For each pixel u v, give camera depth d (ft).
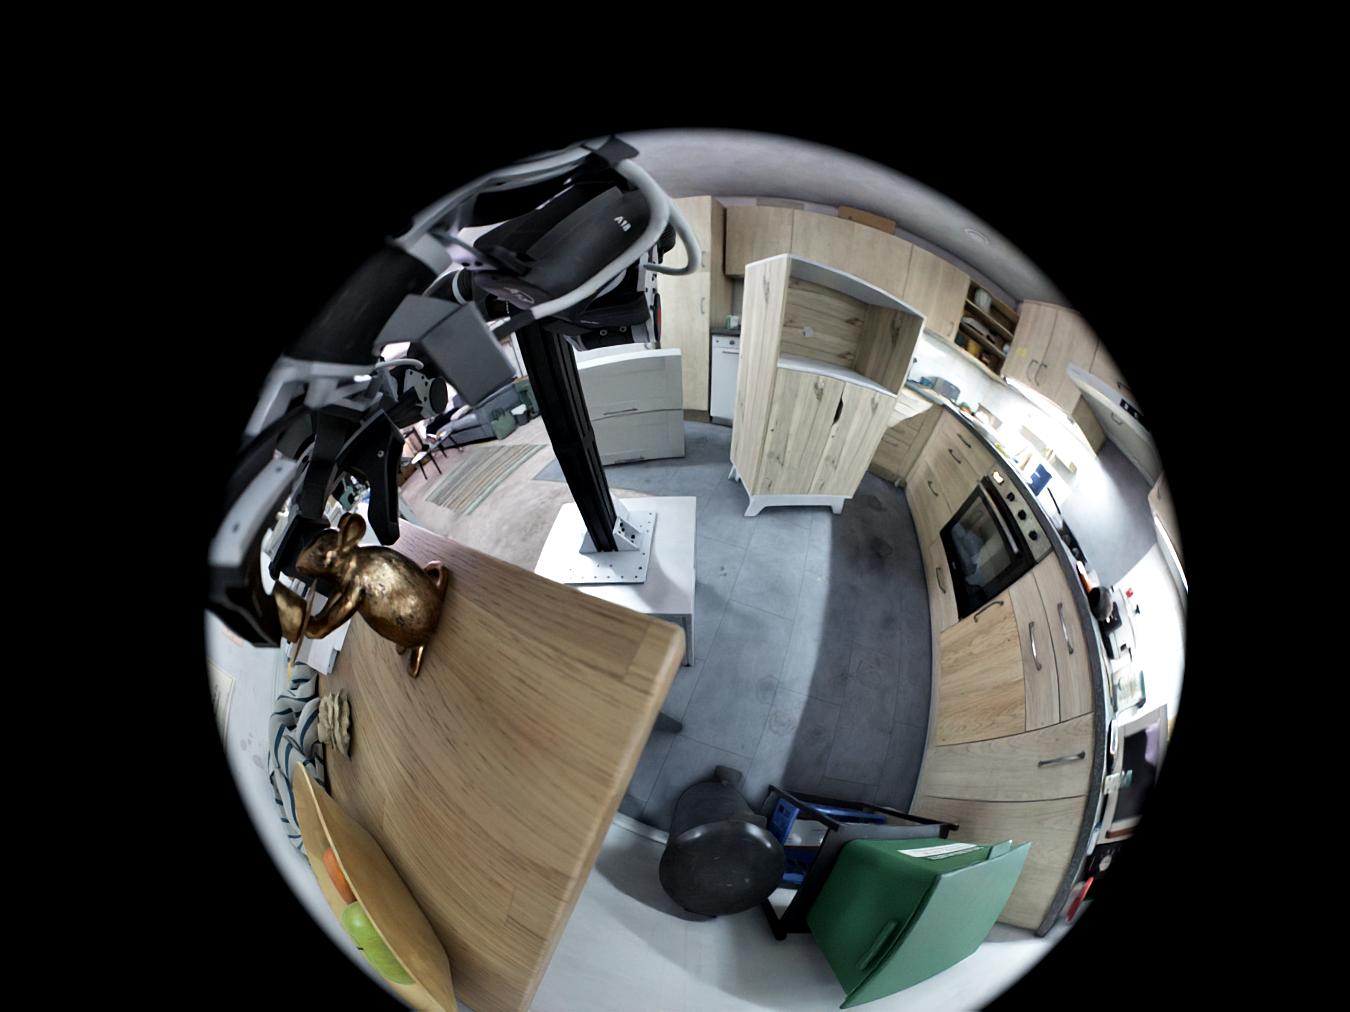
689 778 2.724
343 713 0.215
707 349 4.128
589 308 0.263
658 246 0.250
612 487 4.931
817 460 3.377
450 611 0.394
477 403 0.174
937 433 3.282
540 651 0.363
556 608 0.395
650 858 1.720
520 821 0.244
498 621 0.384
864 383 2.075
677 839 1.213
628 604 1.971
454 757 0.273
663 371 3.487
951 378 2.619
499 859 0.204
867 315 1.566
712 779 2.717
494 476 5.682
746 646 3.455
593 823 0.257
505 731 0.304
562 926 0.176
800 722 2.996
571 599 0.402
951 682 2.473
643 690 0.341
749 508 4.331
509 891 0.175
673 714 3.073
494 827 0.231
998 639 1.752
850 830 1.141
